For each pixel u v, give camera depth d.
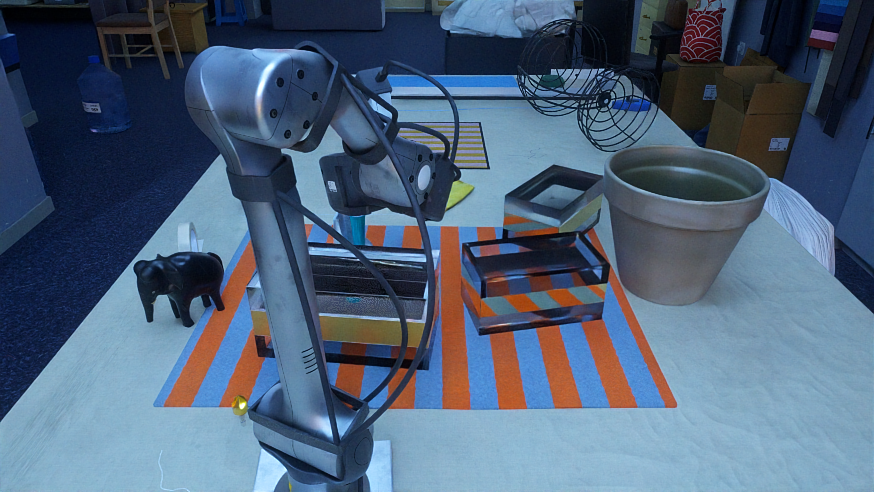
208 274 0.973
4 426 0.805
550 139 1.757
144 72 5.695
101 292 2.573
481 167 1.566
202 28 6.464
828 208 2.969
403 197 0.637
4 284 2.621
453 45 4.174
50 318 2.414
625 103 1.984
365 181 0.650
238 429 0.802
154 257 1.177
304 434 0.598
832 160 2.940
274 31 7.402
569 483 0.732
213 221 1.308
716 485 0.731
